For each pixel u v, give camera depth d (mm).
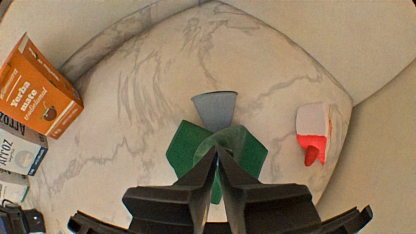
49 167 186
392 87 132
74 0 126
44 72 122
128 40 303
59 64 200
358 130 226
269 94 264
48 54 158
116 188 193
